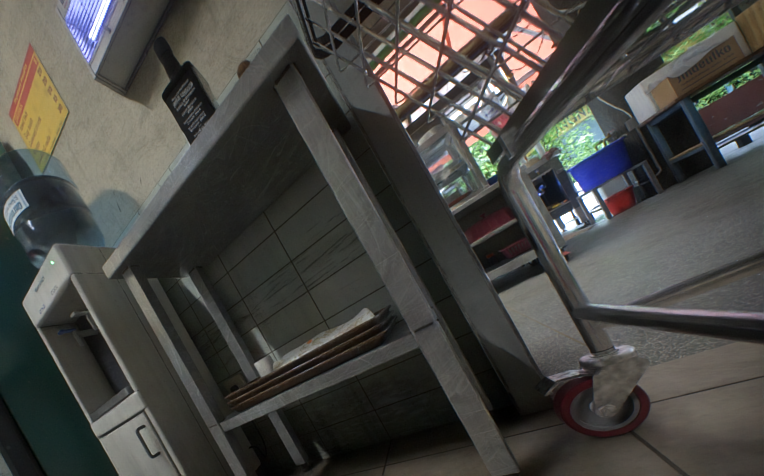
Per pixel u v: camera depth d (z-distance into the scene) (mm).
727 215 1196
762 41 2130
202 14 832
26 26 1152
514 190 472
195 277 1008
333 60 661
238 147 592
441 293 740
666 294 433
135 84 993
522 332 1176
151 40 920
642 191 2857
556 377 513
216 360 1150
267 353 1031
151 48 931
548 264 478
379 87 686
